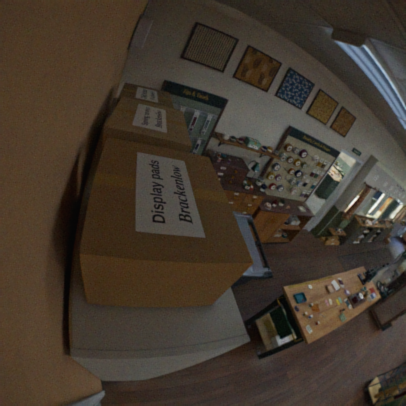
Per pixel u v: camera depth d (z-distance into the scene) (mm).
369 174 3718
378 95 1597
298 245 4324
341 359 2430
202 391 1697
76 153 463
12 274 135
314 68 2183
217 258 374
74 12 141
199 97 2160
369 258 5283
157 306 453
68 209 455
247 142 2593
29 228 190
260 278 1901
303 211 3584
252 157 2974
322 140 3060
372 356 2563
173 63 1871
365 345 2753
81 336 330
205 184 533
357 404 1717
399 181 4394
